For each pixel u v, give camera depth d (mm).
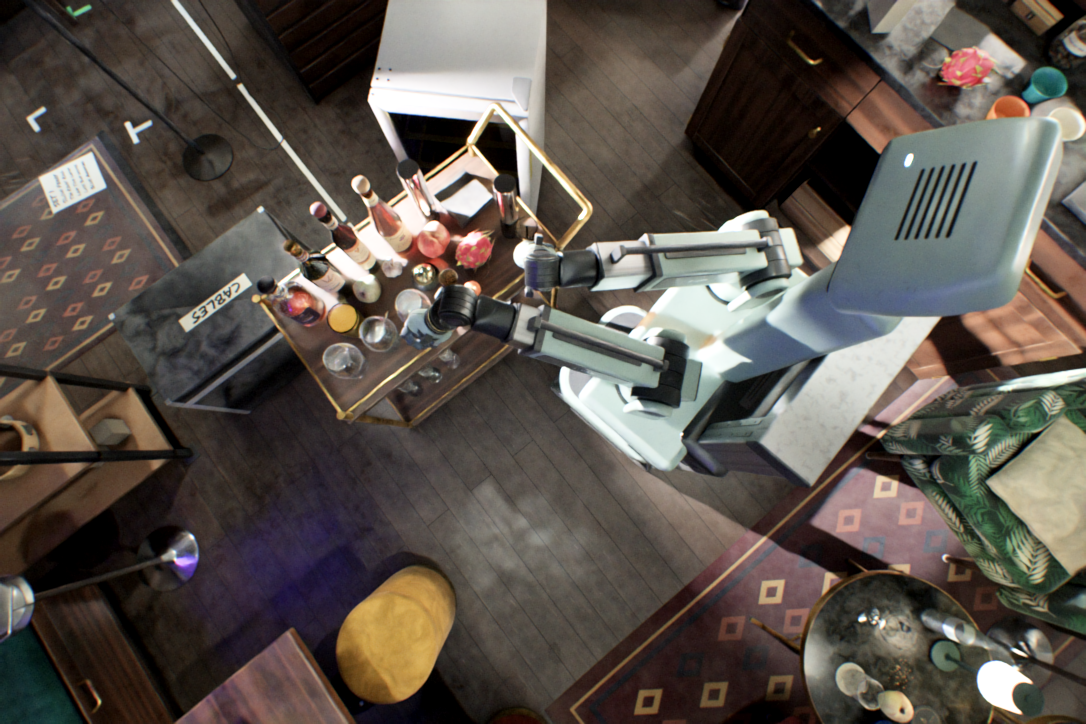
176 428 2094
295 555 1995
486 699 1889
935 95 1291
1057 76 1254
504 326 825
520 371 2103
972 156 451
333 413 2090
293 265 1716
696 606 1925
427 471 2040
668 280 902
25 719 1487
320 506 2026
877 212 493
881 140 1457
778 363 864
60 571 2005
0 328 2182
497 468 2036
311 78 2204
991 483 1514
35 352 2160
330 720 1206
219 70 2385
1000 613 1897
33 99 2381
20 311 2194
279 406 2100
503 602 1947
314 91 2267
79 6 2465
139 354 1674
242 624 1955
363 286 1267
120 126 2345
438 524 2003
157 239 2237
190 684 1922
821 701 1473
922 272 437
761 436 755
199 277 1716
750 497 1994
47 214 2271
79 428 1637
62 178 2299
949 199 448
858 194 1753
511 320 826
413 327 914
